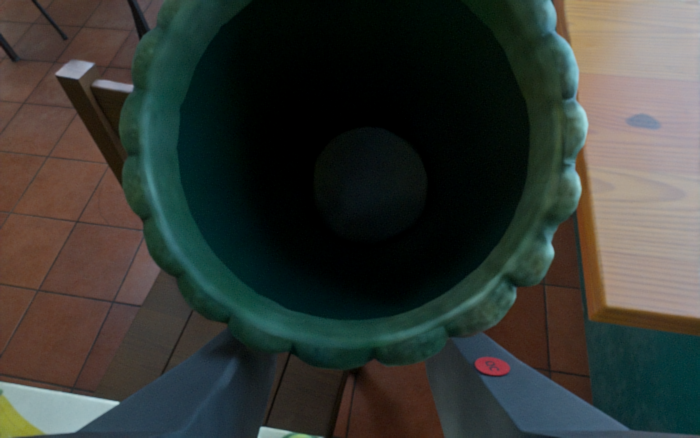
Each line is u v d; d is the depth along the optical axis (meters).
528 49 0.085
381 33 0.118
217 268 0.095
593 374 1.170
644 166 0.374
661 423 0.862
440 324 0.084
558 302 1.301
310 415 0.749
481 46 0.100
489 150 0.113
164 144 0.094
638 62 0.441
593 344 1.191
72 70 0.564
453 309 0.085
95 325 1.324
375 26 0.116
